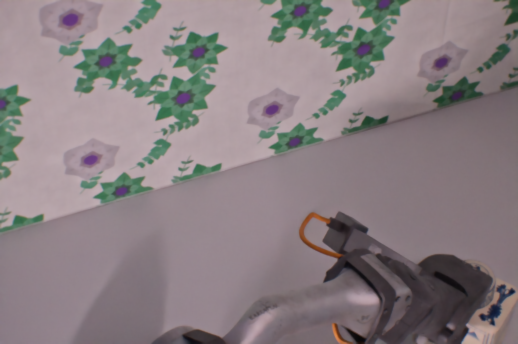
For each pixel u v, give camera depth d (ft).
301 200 6.078
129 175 5.959
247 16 5.469
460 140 6.324
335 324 4.328
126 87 5.520
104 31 5.232
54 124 5.526
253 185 6.133
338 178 6.165
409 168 6.208
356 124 6.300
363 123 6.314
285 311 3.881
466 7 5.949
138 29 5.293
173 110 5.738
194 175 6.133
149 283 5.770
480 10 6.002
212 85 5.710
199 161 6.069
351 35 5.801
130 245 5.903
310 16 5.611
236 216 6.014
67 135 5.607
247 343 3.768
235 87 5.775
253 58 5.677
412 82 6.216
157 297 5.723
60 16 5.086
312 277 5.798
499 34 6.187
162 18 5.296
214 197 6.085
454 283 4.946
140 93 5.579
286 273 5.811
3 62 5.156
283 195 6.096
